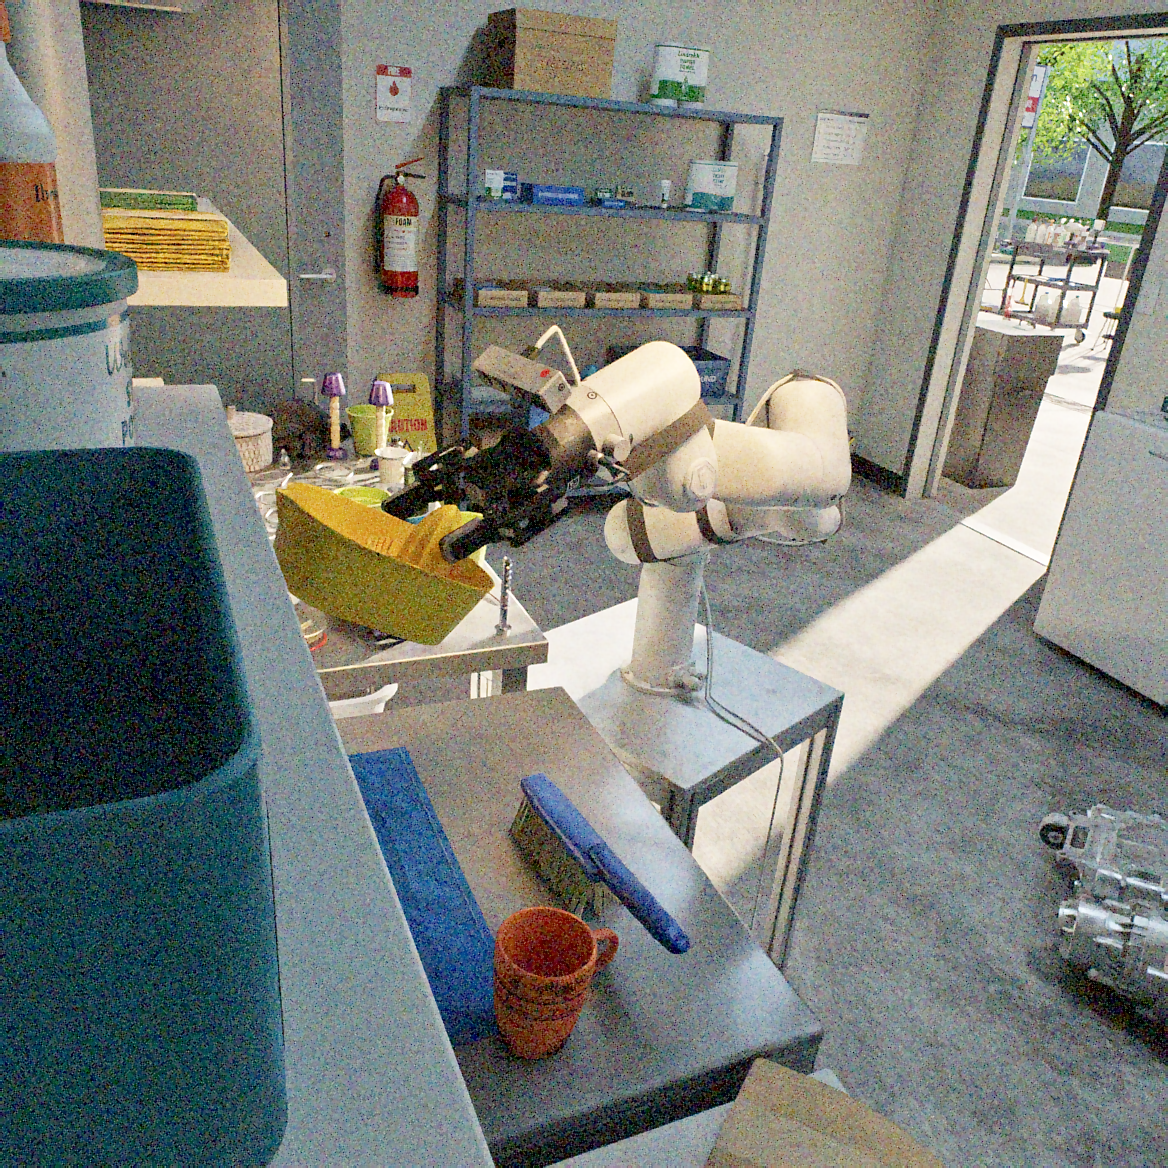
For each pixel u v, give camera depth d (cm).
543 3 380.2
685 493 89.4
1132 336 374.2
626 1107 76.8
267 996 16.4
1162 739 299.5
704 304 418.4
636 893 86.2
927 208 464.1
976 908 224.3
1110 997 202.6
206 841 14.2
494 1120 73.3
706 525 131.4
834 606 370.4
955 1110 175.3
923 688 317.4
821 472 105.3
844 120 449.8
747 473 101.5
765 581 387.0
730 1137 72.9
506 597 130.9
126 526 28.0
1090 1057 188.2
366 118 372.2
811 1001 195.8
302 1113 19.3
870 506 481.7
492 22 363.5
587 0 386.1
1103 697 321.2
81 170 73.4
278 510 69.3
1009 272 1045.8
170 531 28.4
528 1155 74.4
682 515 132.2
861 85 446.6
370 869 25.7
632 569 387.6
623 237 431.4
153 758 28.9
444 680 298.7
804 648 336.8
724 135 430.3
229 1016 15.6
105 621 28.9
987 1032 191.9
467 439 85.1
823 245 472.5
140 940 14.3
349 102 367.7
